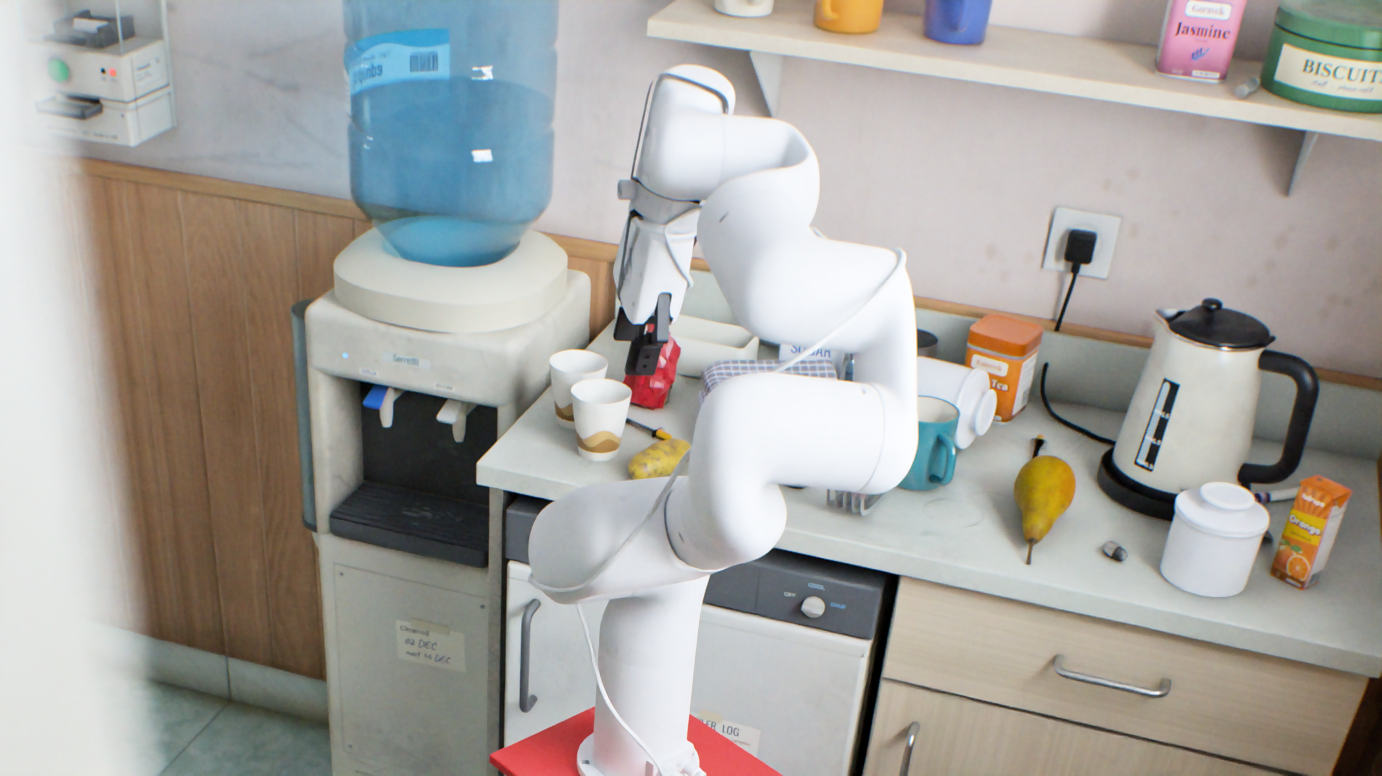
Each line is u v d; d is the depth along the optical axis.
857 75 2.105
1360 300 2.049
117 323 2.718
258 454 2.774
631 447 2.056
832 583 1.938
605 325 2.420
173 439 2.816
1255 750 1.878
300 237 2.509
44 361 0.099
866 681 2.035
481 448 2.360
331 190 2.455
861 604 1.941
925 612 1.925
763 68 2.034
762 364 2.098
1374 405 2.088
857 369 1.313
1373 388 2.092
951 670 1.957
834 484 1.278
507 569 2.093
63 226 2.645
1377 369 2.089
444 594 2.391
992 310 2.212
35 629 0.105
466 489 2.409
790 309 1.255
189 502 2.884
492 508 2.076
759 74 2.025
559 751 1.733
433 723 2.540
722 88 1.490
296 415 2.700
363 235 2.271
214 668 3.091
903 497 1.982
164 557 2.977
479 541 2.323
